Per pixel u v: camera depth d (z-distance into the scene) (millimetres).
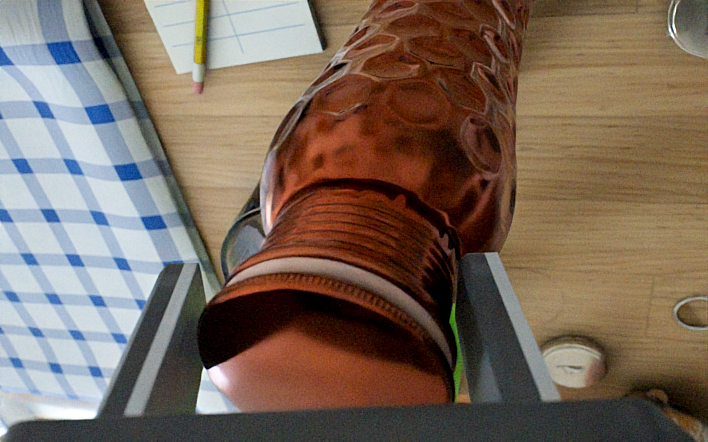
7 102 500
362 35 220
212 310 143
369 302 131
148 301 147
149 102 484
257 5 409
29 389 757
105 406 116
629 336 508
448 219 165
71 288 628
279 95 452
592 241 462
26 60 450
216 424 97
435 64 187
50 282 631
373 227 152
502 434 94
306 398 149
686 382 522
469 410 98
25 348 714
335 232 149
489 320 135
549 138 422
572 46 382
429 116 171
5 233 602
